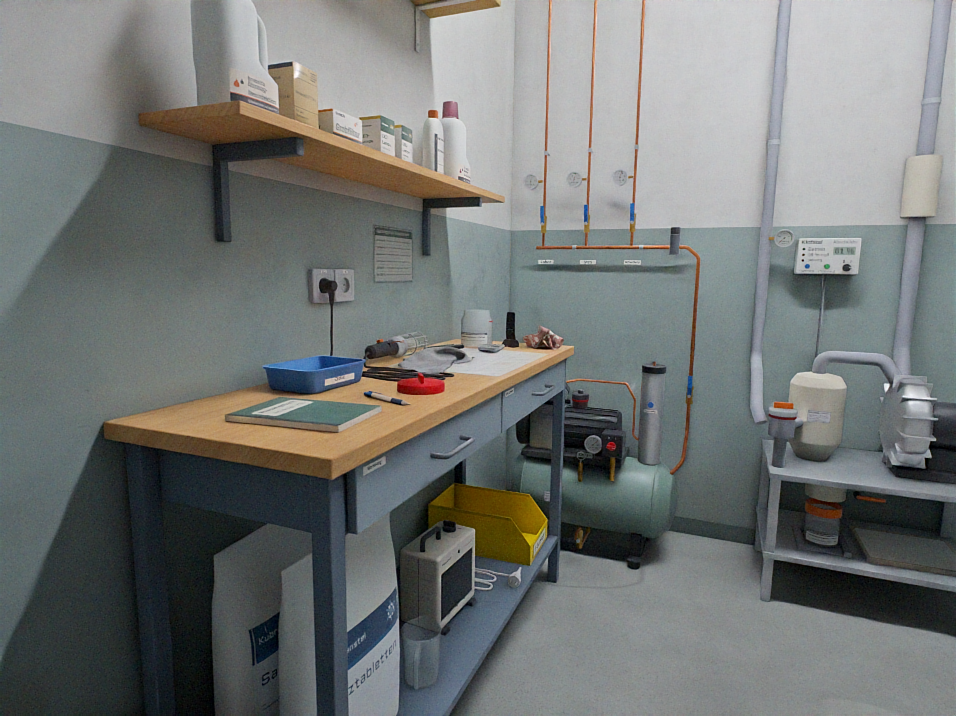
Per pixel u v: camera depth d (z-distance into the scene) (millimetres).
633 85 2370
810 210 2188
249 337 1220
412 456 1001
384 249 1675
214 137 1039
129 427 915
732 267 2315
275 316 1287
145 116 952
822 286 2175
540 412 2308
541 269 2617
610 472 2206
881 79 2054
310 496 817
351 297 1522
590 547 2374
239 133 1005
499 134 2440
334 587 828
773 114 2127
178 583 1097
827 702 1527
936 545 2009
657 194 2388
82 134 879
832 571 2208
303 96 1110
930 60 1936
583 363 2598
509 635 1790
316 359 1340
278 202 1271
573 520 2302
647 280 2447
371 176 1441
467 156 2160
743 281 2306
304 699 978
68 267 874
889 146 2070
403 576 1506
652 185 2391
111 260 934
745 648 1743
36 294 836
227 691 1033
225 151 1087
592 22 2400
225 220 1116
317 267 1408
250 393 1166
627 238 2456
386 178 1469
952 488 1814
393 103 1670
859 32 2061
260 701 1060
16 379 819
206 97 954
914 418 1823
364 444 839
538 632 1807
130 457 953
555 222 2565
